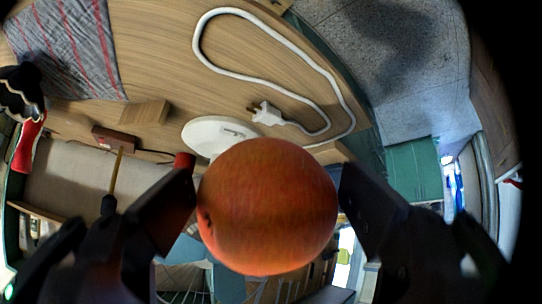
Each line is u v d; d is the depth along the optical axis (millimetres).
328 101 170
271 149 58
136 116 198
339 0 361
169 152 425
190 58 132
